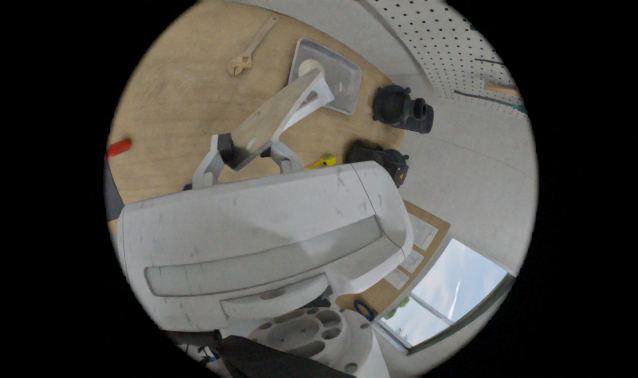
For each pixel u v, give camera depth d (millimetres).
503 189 440
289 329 66
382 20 244
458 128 665
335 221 77
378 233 84
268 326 67
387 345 1009
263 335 52
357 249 76
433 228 843
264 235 63
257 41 273
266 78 352
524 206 301
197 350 167
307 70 388
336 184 87
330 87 480
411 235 80
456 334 458
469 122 592
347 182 90
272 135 78
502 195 445
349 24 303
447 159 760
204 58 222
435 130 804
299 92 88
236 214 62
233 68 275
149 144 213
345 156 666
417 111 467
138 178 209
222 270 50
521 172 324
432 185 864
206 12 143
